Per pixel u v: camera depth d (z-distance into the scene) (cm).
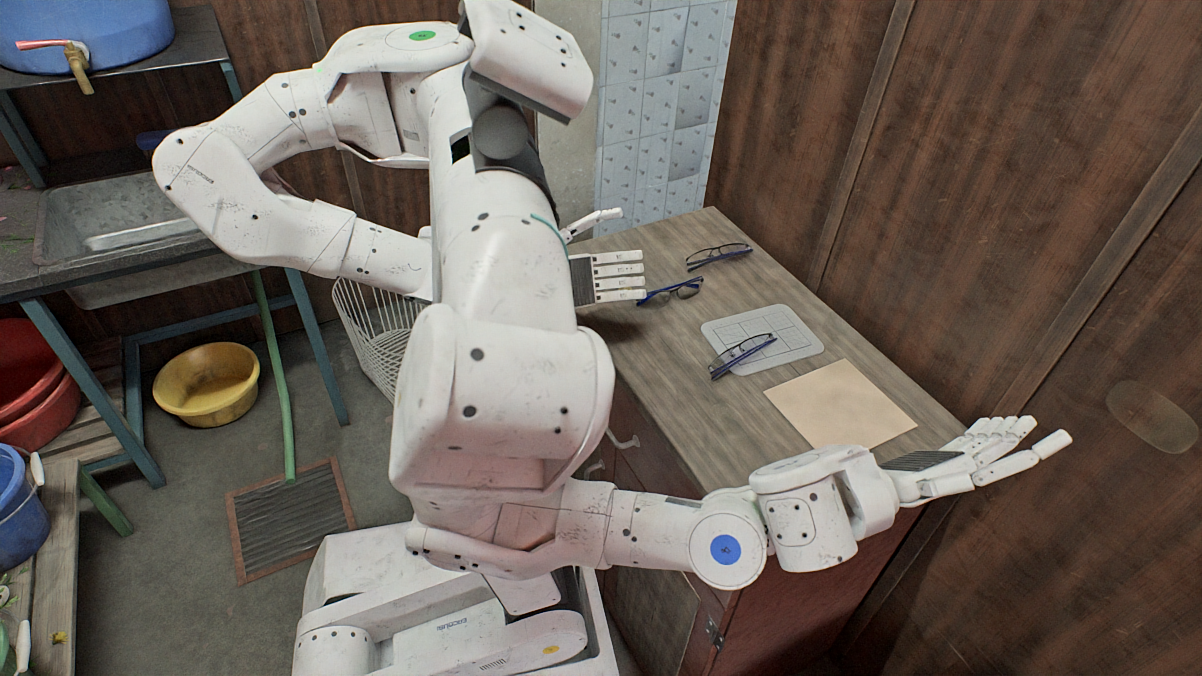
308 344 230.8
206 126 72.6
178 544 175.8
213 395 212.2
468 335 45.9
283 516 182.7
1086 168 78.7
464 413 45.0
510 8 55.2
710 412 102.6
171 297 207.0
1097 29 73.6
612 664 122.0
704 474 94.3
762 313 119.5
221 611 163.6
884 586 134.1
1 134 162.0
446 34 74.4
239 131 72.7
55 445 174.5
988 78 85.9
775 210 130.7
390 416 209.4
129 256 143.0
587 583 132.6
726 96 133.7
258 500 186.0
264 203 74.2
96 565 170.8
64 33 126.7
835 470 64.7
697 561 65.7
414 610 128.5
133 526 179.0
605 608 167.7
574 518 68.7
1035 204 85.3
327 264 80.1
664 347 112.6
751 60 124.2
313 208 79.0
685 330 115.9
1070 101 78.1
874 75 100.4
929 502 117.2
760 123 127.1
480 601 131.9
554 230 54.2
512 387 45.9
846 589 127.3
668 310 119.5
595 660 122.0
